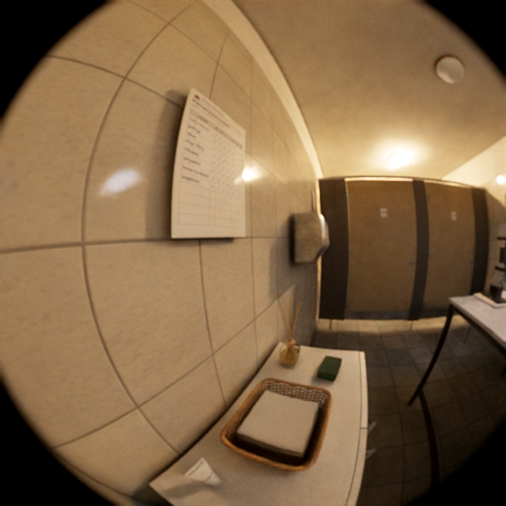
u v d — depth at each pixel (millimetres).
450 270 1319
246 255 452
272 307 628
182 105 214
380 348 1427
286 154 803
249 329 464
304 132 1423
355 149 1964
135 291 179
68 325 84
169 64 150
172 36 112
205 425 245
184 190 235
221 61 270
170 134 209
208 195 286
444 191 1280
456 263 1269
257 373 507
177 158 213
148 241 201
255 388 340
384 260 1746
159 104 172
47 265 70
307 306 1364
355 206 1850
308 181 1410
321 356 542
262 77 518
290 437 197
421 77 421
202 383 271
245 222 446
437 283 1419
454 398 361
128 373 141
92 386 84
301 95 1073
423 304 1507
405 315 1629
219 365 329
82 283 111
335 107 1177
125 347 150
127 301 166
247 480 106
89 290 119
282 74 831
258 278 518
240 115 394
